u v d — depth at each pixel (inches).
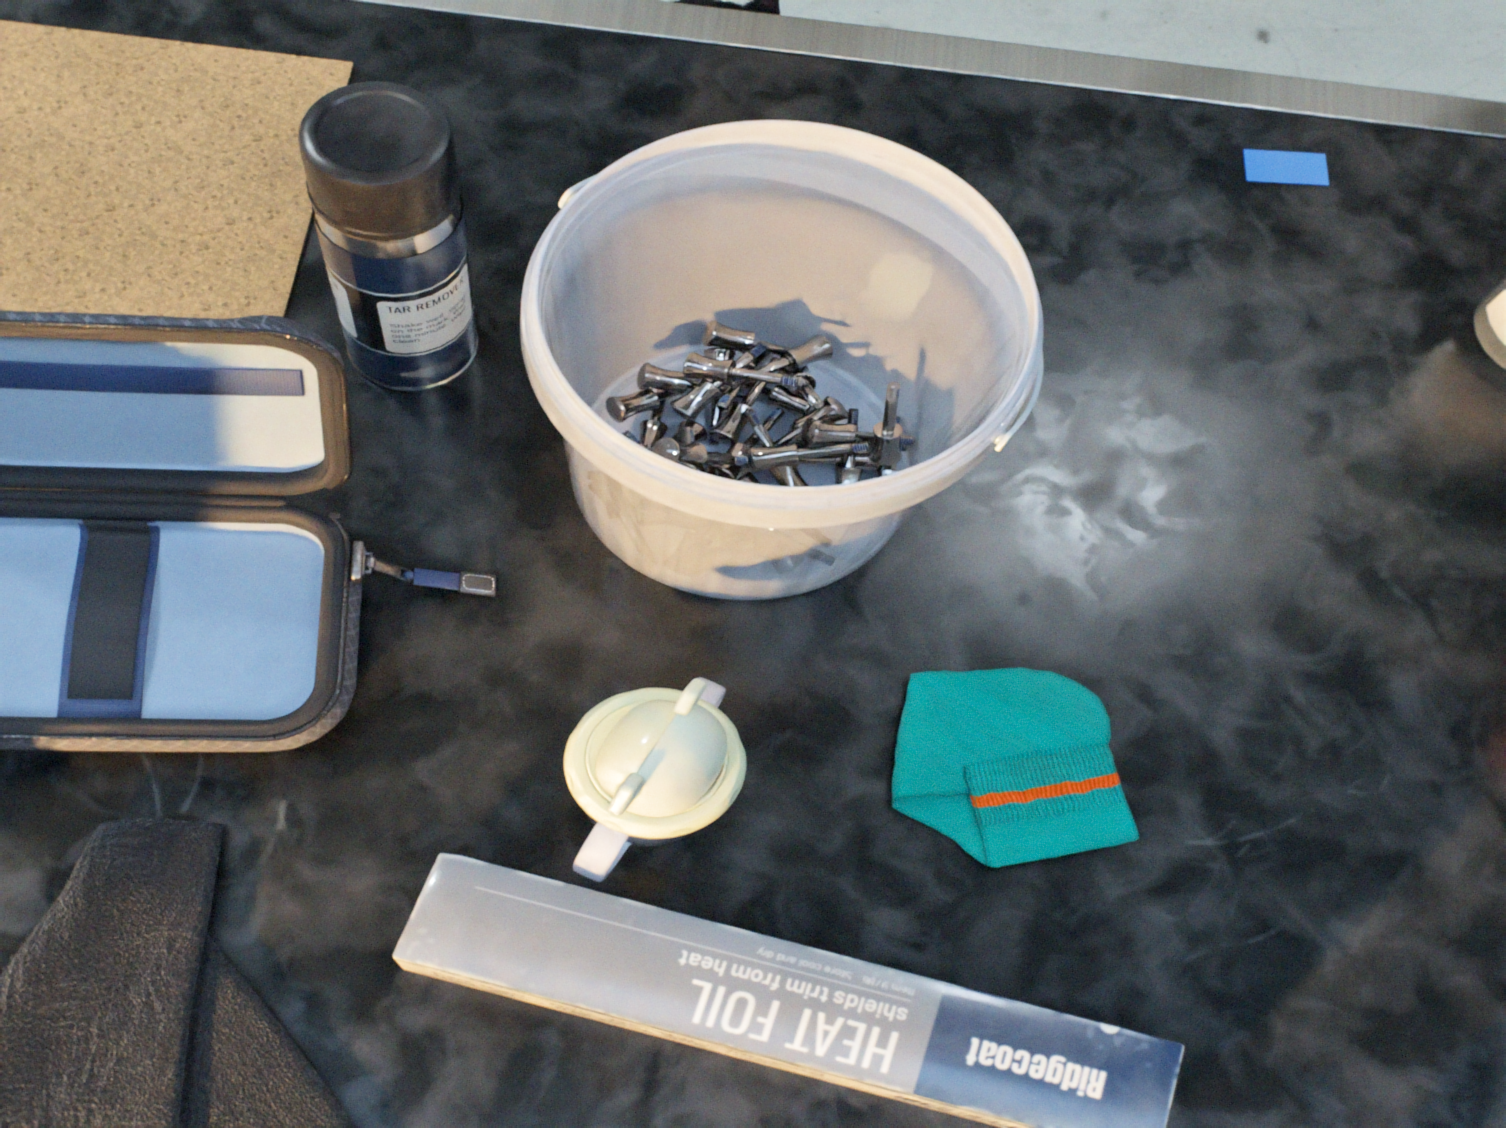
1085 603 36.17
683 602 35.59
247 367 31.57
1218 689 35.62
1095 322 38.86
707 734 29.98
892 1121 31.87
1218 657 35.90
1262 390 38.46
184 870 32.44
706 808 30.44
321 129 29.64
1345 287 39.67
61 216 38.01
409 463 36.40
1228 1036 32.88
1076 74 41.54
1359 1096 32.61
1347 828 34.64
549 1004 31.46
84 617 33.72
